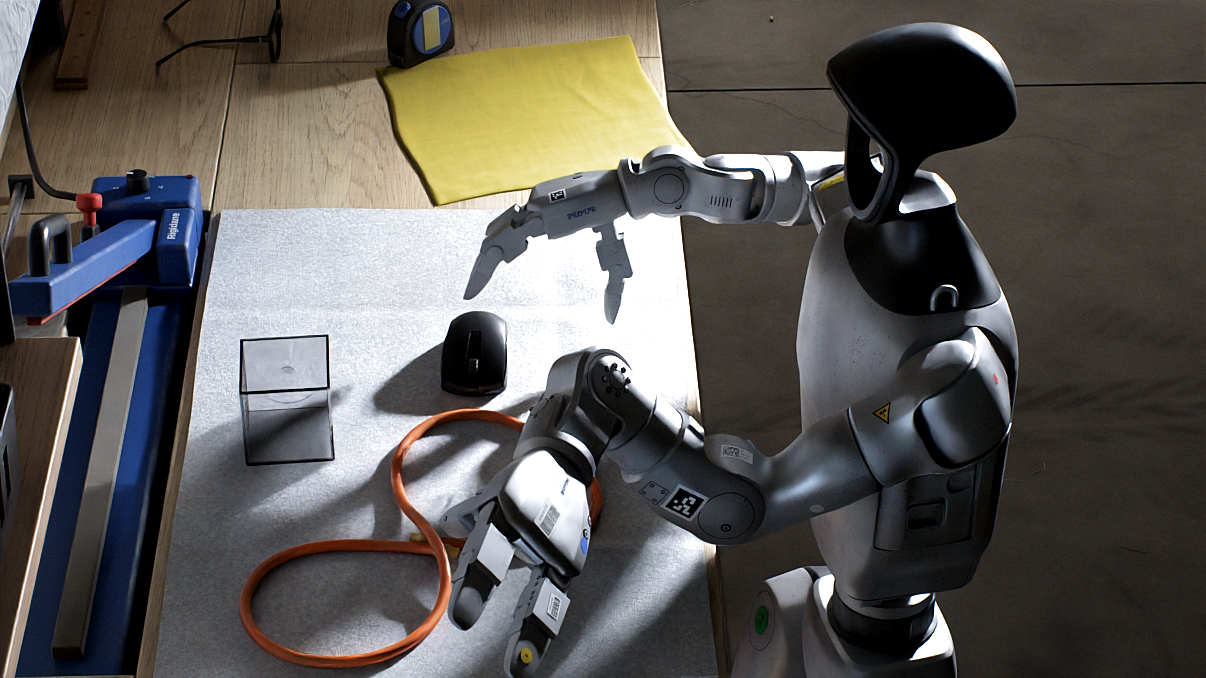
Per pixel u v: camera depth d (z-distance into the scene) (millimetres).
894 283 1987
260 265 2460
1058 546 3509
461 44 2817
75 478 2222
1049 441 3698
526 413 2271
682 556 2111
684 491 1924
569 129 2670
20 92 2606
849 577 2117
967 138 1907
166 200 2472
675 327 2377
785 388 3799
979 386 1903
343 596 2072
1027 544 3513
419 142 2647
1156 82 4531
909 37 1911
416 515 2127
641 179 2260
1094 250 4099
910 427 1903
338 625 2046
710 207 2263
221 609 2061
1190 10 4745
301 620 2051
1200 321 3941
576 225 2259
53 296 1910
